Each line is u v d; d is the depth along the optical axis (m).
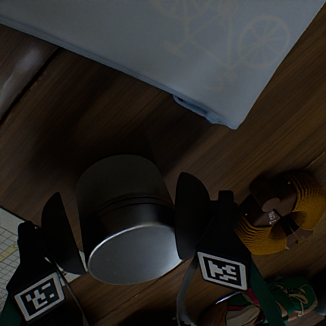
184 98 0.150
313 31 0.154
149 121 0.164
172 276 0.271
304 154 0.216
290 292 0.326
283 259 0.317
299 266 0.345
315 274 0.383
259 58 0.144
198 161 0.191
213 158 0.193
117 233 0.135
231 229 0.120
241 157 0.199
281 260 0.317
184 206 0.131
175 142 0.177
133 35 0.120
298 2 0.129
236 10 0.125
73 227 0.198
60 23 0.110
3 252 0.195
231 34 0.132
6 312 0.102
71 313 0.271
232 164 0.201
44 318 0.244
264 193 0.206
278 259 0.313
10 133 0.146
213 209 0.140
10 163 0.156
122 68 0.132
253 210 0.220
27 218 0.183
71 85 0.140
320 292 0.363
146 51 0.126
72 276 0.231
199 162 0.192
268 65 0.148
